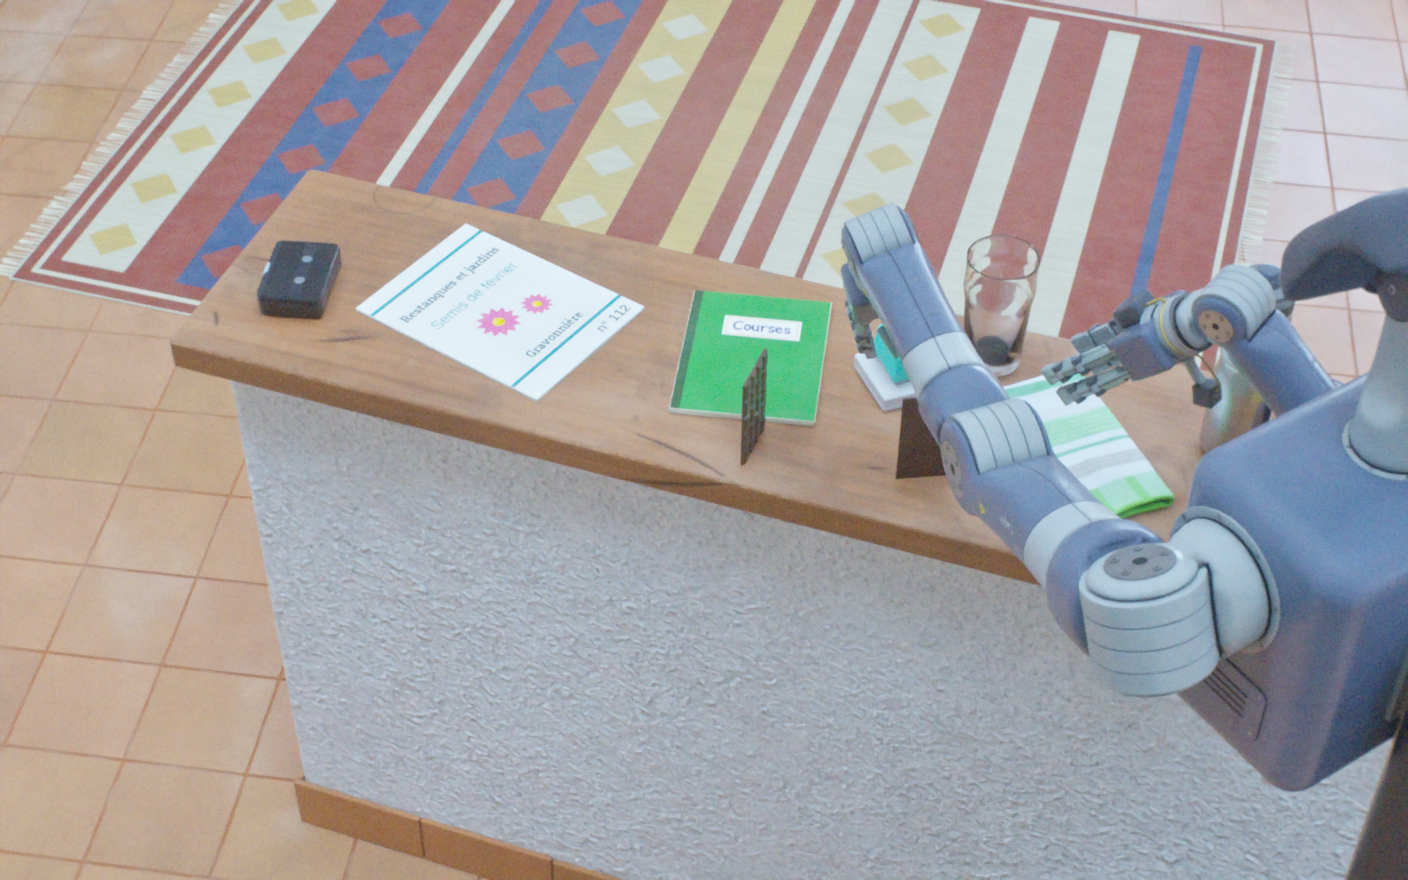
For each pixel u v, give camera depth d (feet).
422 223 9.436
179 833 11.072
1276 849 8.830
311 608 9.986
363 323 8.953
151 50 16.268
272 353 8.816
